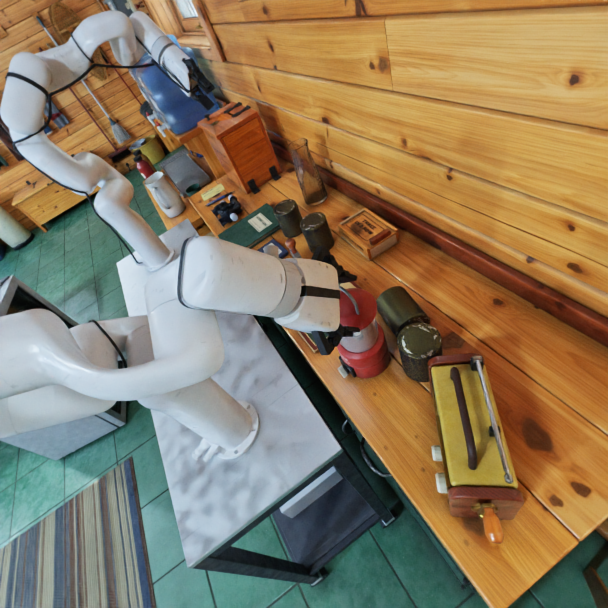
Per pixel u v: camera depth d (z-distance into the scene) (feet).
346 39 2.408
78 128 13.981
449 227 2.656
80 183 3.431
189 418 1.973
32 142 3.211
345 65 2.584
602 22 1.225
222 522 2.120
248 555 2.573
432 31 1.812
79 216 14.237
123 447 6.141
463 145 2.077
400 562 3.868
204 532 2.119
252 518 2.083
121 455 6.048
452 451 1.507
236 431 2.278
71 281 10.832
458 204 2.421
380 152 2.860
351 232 3.157
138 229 3.885
